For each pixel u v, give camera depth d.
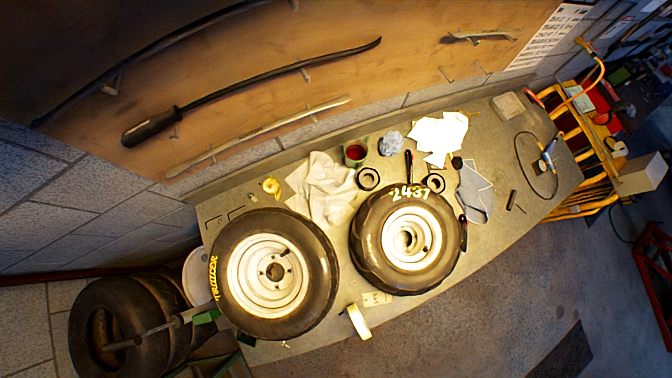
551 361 1.202
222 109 0.382
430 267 0.538
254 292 0.539
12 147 0.175
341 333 0.603
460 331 1.349
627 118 0.931
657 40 1.013
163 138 0.361
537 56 0.658
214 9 0.204
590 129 0.834
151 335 0.606
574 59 0.826
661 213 1.584
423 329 1.366
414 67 0.500
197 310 0.697
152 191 0.529
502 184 0.744
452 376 1.239
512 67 0.691
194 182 0.603
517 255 1.506
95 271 0.856
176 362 0.747
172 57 0.232
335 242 0.685
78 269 0.731
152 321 0.645
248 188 0.732
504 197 0.729
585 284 1.391
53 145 0.222
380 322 0.613
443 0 0.310
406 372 1.267
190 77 0.279
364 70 0.451
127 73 0.209
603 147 0.792
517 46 0.528
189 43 0.228
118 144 0.302
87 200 0.385
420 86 0.601
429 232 0.593
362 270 0.548
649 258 1.297
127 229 0.642
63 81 0.159
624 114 0.940
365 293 0.640
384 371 1.274
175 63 0.243
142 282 0.800
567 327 1.285
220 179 0.647
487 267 1.487
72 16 0.118
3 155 0.172
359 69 0.442
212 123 0.403
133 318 0.583
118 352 0.651
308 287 0.512
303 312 0.482
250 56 0.302
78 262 0.661
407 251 0.612
